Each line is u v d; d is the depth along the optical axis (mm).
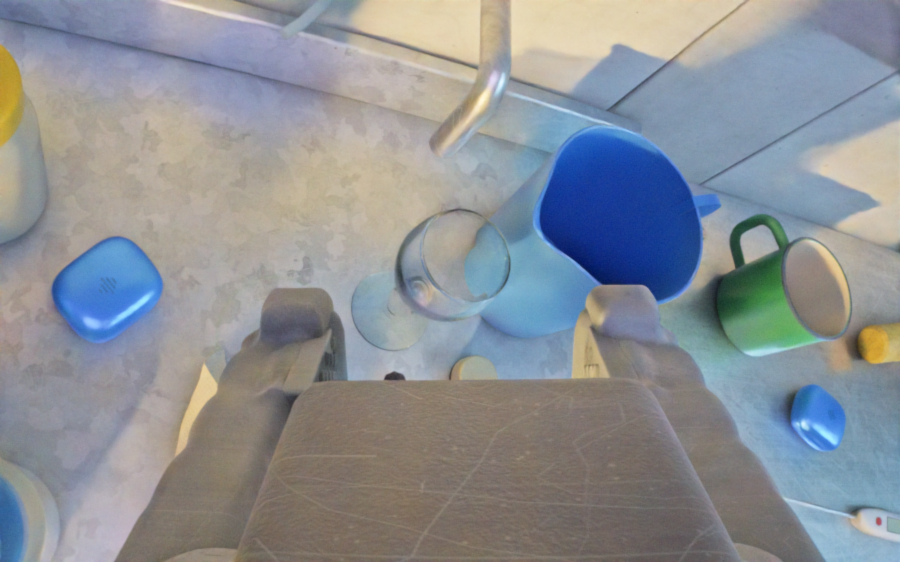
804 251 597
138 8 421
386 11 451
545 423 55
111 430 391
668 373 142
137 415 400
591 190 500
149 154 445
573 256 549
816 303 612
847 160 601
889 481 666
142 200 435
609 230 513
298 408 58
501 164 563
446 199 532
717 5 430
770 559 85
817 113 536
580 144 447
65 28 436
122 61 453
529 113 531
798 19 435
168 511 99
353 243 490
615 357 145
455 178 541
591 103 545
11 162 405
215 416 126
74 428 382
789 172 629
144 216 433
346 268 483
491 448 52
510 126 550
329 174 497
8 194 399
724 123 560
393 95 514
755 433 601
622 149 458
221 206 457
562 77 514
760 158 609
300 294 159
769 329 573
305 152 494
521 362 520
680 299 605
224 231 453
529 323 483
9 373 374
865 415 675
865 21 429
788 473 606
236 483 107
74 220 413
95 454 383
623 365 142
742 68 490
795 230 703
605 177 485
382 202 509
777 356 639
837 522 618
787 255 558
